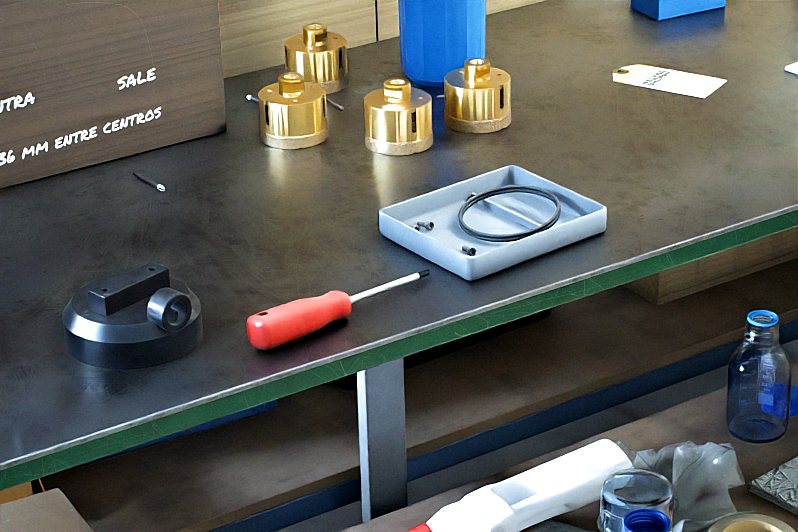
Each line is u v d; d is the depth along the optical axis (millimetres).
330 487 2751
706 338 3066
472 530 2509
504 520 2497
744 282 3231
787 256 3293
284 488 2716
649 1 2460
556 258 1871
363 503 2718
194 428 2844
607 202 1981
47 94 2038
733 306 3158
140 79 2090
